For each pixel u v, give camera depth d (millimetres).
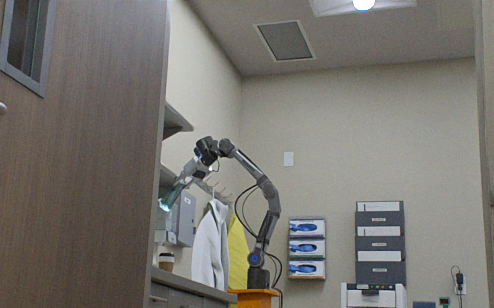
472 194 4819
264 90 5457
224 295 3161
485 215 1863
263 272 2761
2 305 1388
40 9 1583
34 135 1508
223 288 4388
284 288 4982
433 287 4719
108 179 1815
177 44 4239
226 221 5011
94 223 1737
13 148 1436
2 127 1406
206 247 4459
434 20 4593
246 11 4551
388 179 5000
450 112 5016
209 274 4389
